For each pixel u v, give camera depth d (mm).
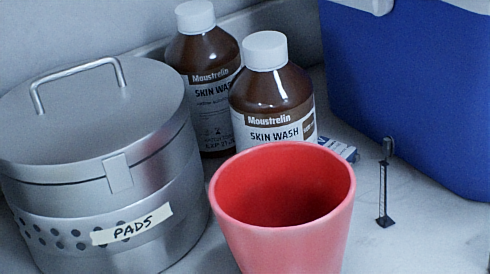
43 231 524
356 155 641
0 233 634
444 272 522
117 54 699
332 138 692
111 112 520
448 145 572
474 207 578
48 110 535
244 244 467
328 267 487
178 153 531
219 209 470
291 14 770
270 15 755
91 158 479
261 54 539
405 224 572
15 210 533
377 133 663
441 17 513
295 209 554
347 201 459
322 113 733
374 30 595
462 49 507
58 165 478
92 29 672
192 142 559
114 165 483
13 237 626
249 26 746
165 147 513
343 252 500
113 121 510
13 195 521
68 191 492
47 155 487
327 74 701
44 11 638
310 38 801
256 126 560
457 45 510
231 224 459
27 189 501
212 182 497
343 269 538
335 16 640
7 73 646
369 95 646
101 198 499
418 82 571
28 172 487
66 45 665
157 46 698
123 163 485
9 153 496
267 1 757
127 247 530
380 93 628
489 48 489
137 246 533
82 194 494
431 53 541
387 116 634
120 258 535
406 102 599
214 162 684
